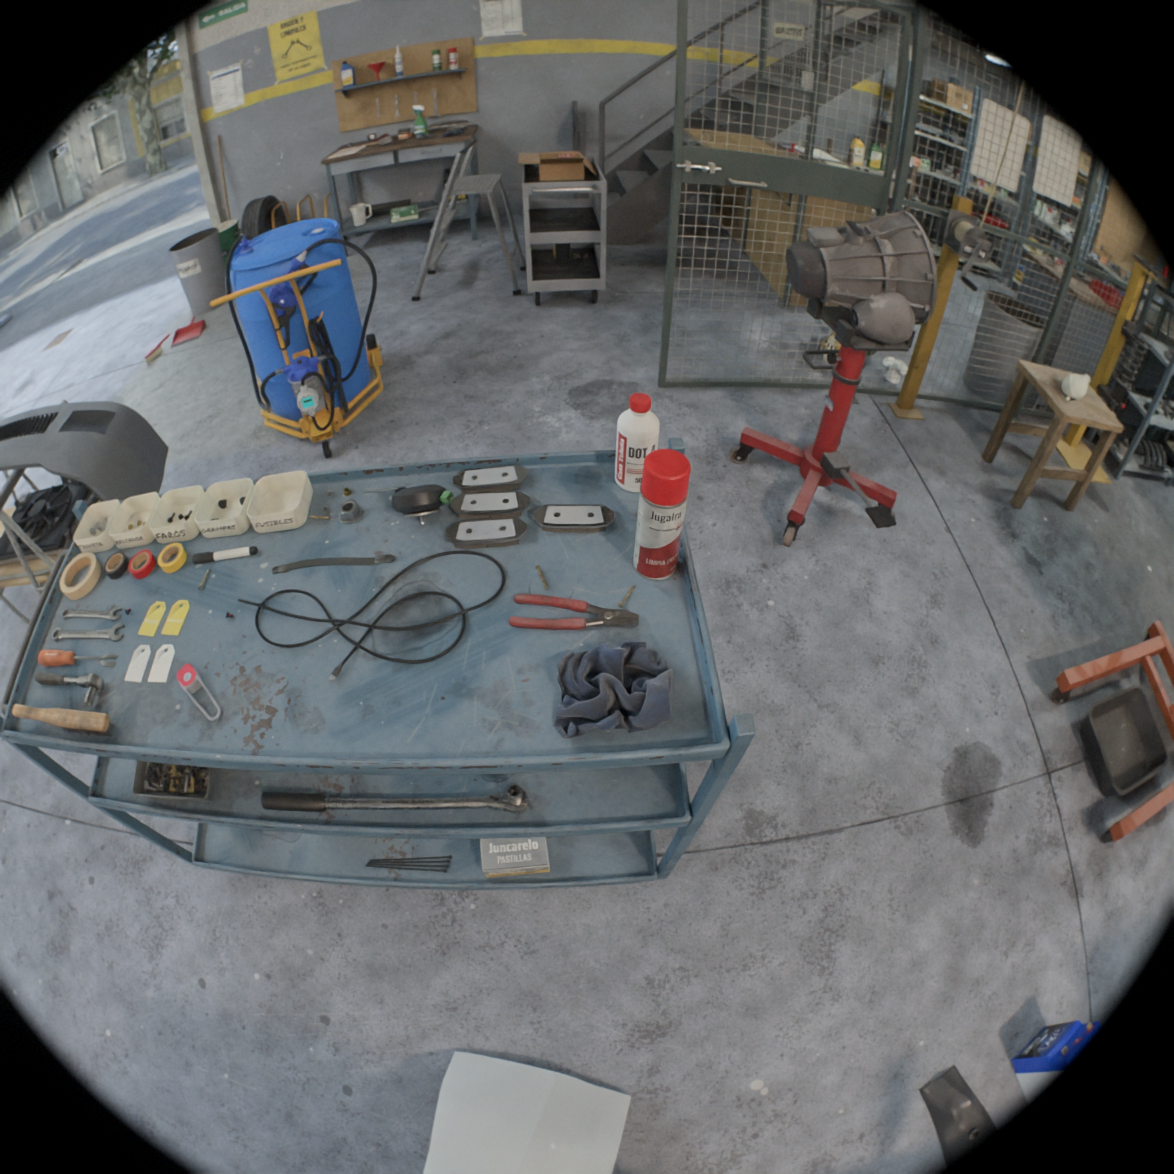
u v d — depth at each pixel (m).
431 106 3.574
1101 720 1.655
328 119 3.528
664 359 2.622
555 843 1.433
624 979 1.342
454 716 0.800
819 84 2.184
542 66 3.379
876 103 3.403
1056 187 1.644
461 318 3.271
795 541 2.206
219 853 1.378
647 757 0.740
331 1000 1.281
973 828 1.502
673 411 2.680
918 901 1.392
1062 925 1.236
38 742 0.727
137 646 0.865
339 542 0.990
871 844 1.517
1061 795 1.514
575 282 3.145
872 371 2.968
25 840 1.431
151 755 0.728
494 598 0.910
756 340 3.103
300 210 4.160
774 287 3.513
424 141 3.382
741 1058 1.181
